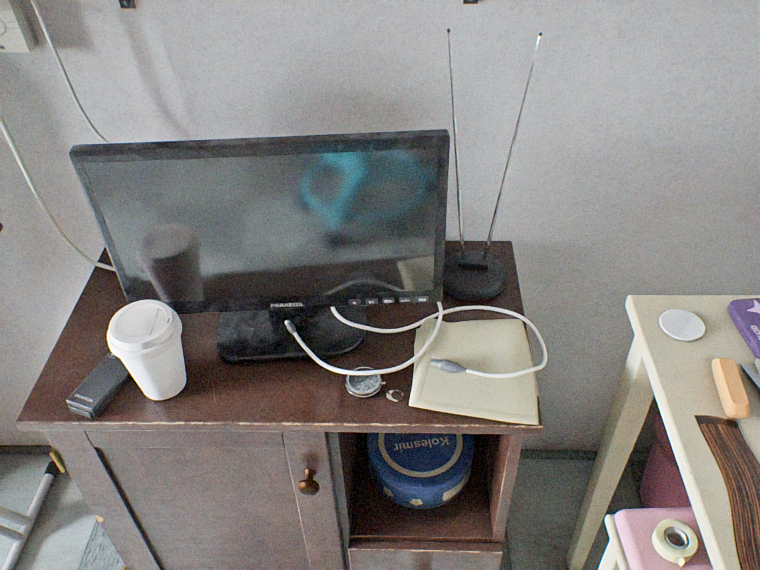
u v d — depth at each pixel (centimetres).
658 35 93.7
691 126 102.9
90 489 105.8
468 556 117.1
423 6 91.9
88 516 153.4
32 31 95.5
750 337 86.5
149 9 93.5
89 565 145.2
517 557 143.5
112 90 101.9
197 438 95.6
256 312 103.3
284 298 96.3
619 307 129.1
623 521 101.3
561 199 112.6
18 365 146.8
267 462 100.5
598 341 135.8
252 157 80.4
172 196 83.7
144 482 105.3
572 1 90.9
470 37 94.6
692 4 90.8
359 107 102.4
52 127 106.6
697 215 114.0
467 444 121.7
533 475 157.2
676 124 102.7
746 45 94.3
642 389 99.9
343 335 99.3
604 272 123.3
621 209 113.6
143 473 103.5
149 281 93.1
